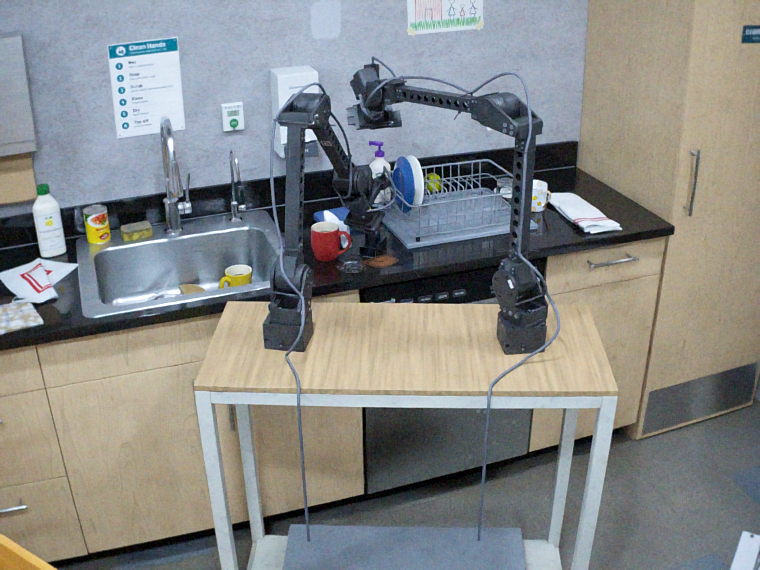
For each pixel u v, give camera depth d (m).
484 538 2.406
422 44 2.855
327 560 2.334
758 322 3.160
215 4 2.562
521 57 3.003
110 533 2.524
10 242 2.628
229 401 1.889
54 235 2.539
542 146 3.167
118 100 2.580
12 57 2.303
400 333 2.068
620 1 2.811
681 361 3.088
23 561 1.512
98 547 2.531
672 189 2.745
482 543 2.388
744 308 3.095
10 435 2.268
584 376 1.888
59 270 2.475
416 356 1.974
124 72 2.550
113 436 2.385
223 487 2.013
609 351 2.914
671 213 2.772
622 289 2.814
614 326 2.872
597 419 1.889
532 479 3.019
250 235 2.749
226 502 2.043
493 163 2.896
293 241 1.959
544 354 1.974
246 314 2.158
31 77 2.457
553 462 3.102
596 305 2.802
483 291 2.602
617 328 2.881
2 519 2.370
